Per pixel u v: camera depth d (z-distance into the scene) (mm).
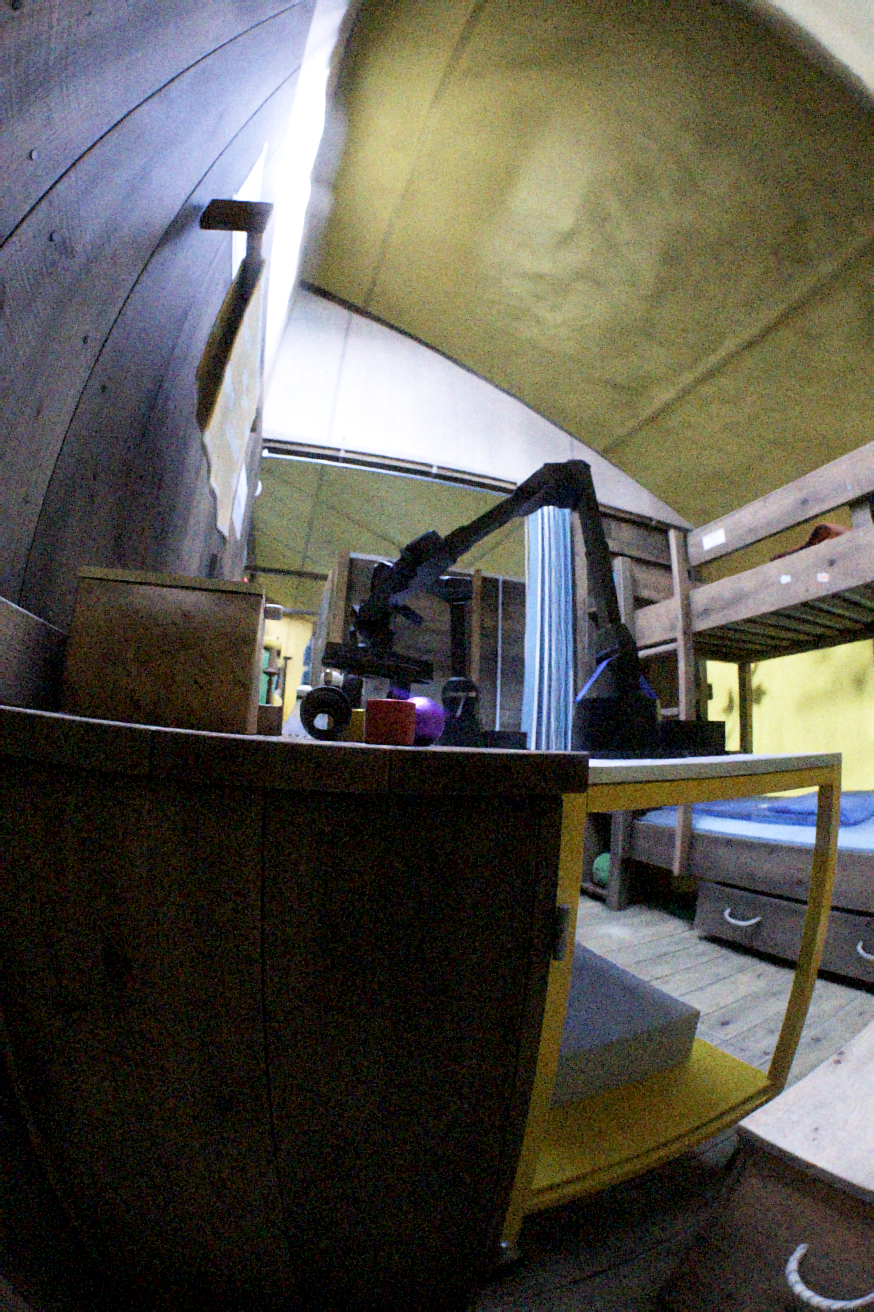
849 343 1332
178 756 272
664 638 1947
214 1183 217
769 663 2328
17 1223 95
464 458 2476
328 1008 279
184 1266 170
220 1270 179
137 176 275
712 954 1349
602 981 722
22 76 78
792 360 1577
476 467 2490
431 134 1354
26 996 218
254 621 366
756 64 561
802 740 2054
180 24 159
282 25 340
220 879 278
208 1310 146
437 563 709
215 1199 211
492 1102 293
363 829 310
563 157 1266
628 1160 363
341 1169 249
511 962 320
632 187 1265
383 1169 257
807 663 2080
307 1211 228
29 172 145
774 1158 203
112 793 268
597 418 2528
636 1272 239
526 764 332
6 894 231
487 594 3775
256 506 5835
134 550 604
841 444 1779
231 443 696
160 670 340
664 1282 204
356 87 1199
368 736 373
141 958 252
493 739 1315
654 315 1770
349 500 4671
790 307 1370
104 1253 147
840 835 1109
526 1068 308
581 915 1917
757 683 2397
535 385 2523
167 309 499
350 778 299
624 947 1528
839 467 1145
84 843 256
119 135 210
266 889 285
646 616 2072
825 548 1216
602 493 2707
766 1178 195
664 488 2744
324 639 3803
